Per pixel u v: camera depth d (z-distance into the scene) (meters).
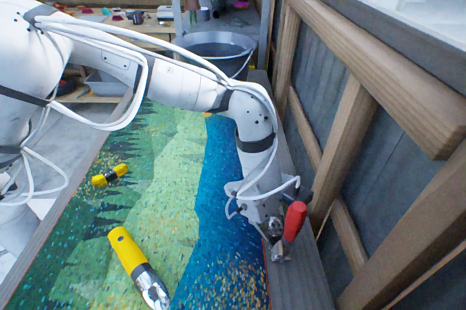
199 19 1.389
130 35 0.238
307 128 0.821
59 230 0.575
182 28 1.199
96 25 0.240
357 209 0.553
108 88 2.266
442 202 0.248
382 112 0.469
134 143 0.821
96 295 0.473
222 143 0.831
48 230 0.575
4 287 0.481
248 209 0.494
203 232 0.579
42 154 1.963
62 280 0.492
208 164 0.753
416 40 0.318
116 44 0.270
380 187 0.485
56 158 1.932
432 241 0.261
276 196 0.488
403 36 0.342
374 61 0.342
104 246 0.548
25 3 0.291
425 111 0.254
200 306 0.463
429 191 0.264
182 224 0.594
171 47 0.249
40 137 2.125
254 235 0.576
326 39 0.507
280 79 1.030
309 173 0.895
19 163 0.482
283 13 0.956
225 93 0.402
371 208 0.518
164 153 0.786
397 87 0.295
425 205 0.269
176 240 0.562
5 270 0.677
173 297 0.473
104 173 0.685
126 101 1.028
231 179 0.708
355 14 0.470
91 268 0.511
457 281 0.306
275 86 1.155
